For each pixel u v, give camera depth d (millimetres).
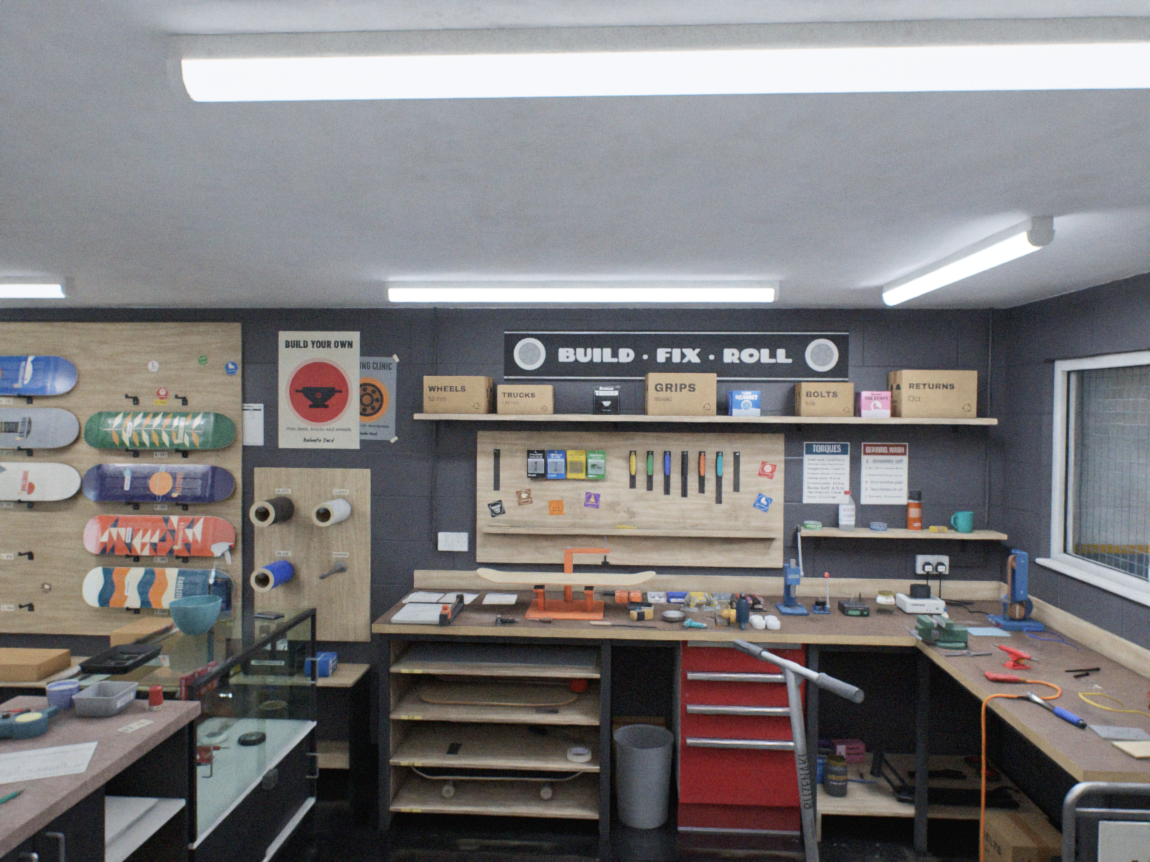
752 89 1063
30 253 2687
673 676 3920
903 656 3987
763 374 3993
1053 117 1363
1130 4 982
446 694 3688
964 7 992
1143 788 1888
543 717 3452
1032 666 2927
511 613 3616
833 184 1782
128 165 1681
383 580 4132
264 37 1075
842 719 4011
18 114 1388
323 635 4138
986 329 3929
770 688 3402
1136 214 2034
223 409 4143
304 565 4136
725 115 1366
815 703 3352
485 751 3576
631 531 3951
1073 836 1899
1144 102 1294
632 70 1049
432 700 3605
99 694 2447
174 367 4153
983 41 1021
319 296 3705
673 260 2723
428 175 1737
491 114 1370
